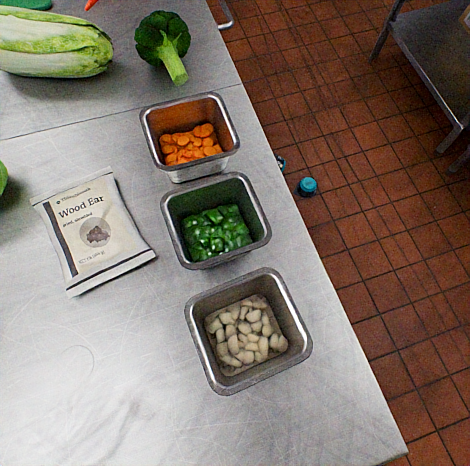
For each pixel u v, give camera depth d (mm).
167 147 789
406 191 1861
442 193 1865
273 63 2155
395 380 1516
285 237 753
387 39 2266
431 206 1834
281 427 620
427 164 1928
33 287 693
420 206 1832
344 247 1731
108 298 690
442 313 1630
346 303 1629
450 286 1680
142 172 798
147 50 838
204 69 916
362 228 1773
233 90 895
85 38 798
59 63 808
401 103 2078
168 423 616
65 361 646
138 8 988
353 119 2023
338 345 675
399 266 1706
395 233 1770
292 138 1960
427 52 1888
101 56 835
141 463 592
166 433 610
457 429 1457
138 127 842
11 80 877
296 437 616
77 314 677
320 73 2140
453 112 1746
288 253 740
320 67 2158
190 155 783
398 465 1401
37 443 597
